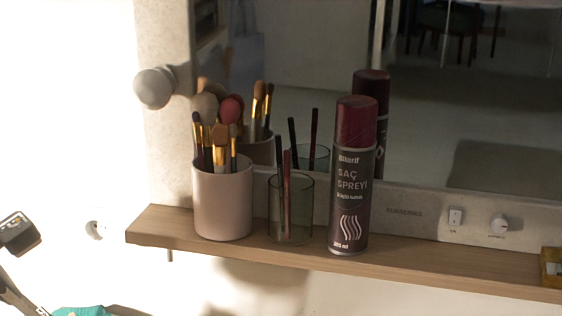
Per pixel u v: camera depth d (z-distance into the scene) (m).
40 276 1.354
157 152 1.126
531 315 1.184
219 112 1.063
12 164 1.244
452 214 1.071
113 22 1.084
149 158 1.134
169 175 1.142
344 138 0.975
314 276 1.232
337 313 1.259
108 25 1.088
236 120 1.068
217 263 1.259
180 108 1.082
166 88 1.014
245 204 1.066
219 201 1.045
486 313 1.199
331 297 1.246
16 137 1.216
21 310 1.037
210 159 1.071
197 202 1.063
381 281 1.210
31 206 1.279
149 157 1.133
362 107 0.952
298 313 1.276
